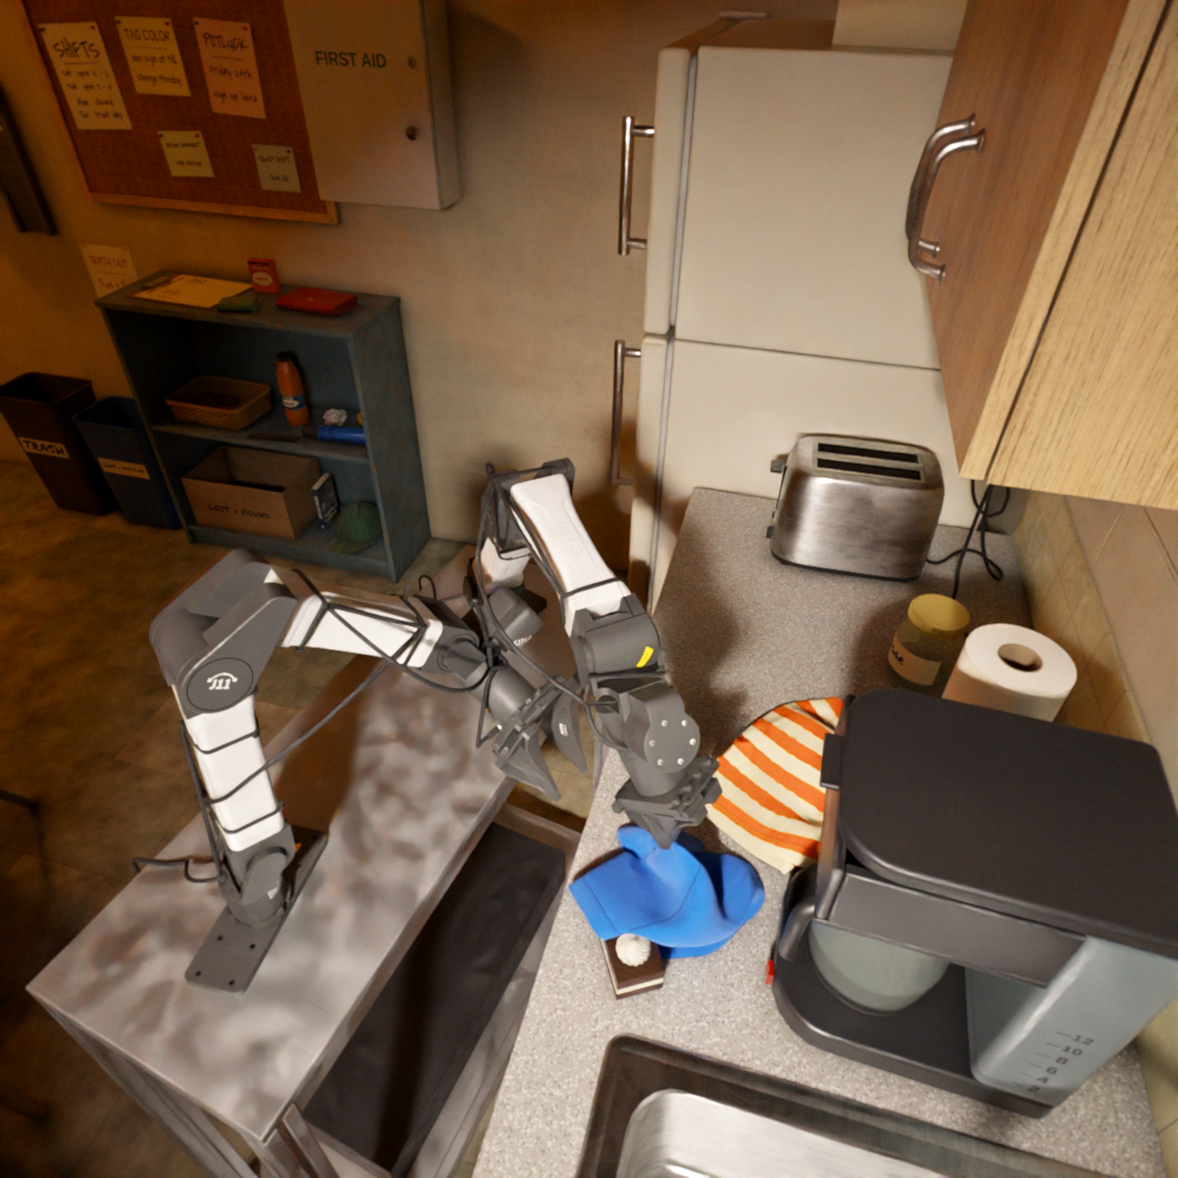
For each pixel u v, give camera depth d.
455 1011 1.455
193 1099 0.790
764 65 1.195
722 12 1.655
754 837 0.987
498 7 1.919
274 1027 0.812
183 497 2.889
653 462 1.670
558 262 2.261
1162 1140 0.741
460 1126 1.403
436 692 1.175
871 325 1.382
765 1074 0.784
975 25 0.950
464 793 1.037
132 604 2.713
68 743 2.244
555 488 0.866
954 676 0.884
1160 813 0.633
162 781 2.146
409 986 1.489
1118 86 0.448
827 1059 0.797
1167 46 0.431
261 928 0.882
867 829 0.618
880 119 1.197
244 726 0.732
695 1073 0.784
